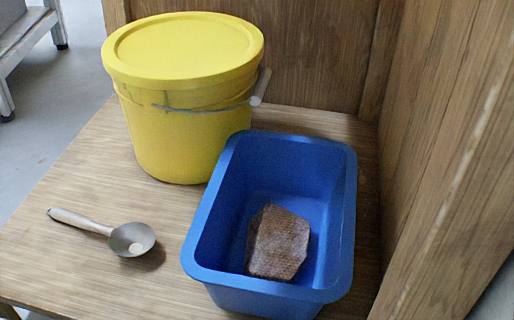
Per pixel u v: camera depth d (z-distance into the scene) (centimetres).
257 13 72.4
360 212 61.6
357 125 78.8
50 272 51.7
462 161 18.8
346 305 49.6
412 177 44.8
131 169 67.7
